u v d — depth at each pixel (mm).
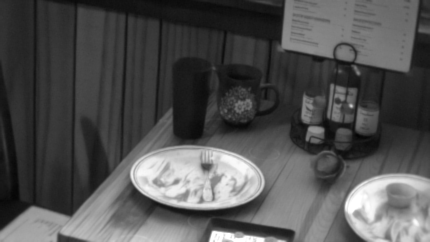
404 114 2699
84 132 3018
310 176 2362
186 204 2181
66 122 3024
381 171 2404
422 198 2284
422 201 2278
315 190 2308
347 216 2169
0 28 2979
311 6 2419
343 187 2328
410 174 2400
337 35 2427
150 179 2271
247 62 2782
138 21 2837
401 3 2350
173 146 2443
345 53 2438
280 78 2770
